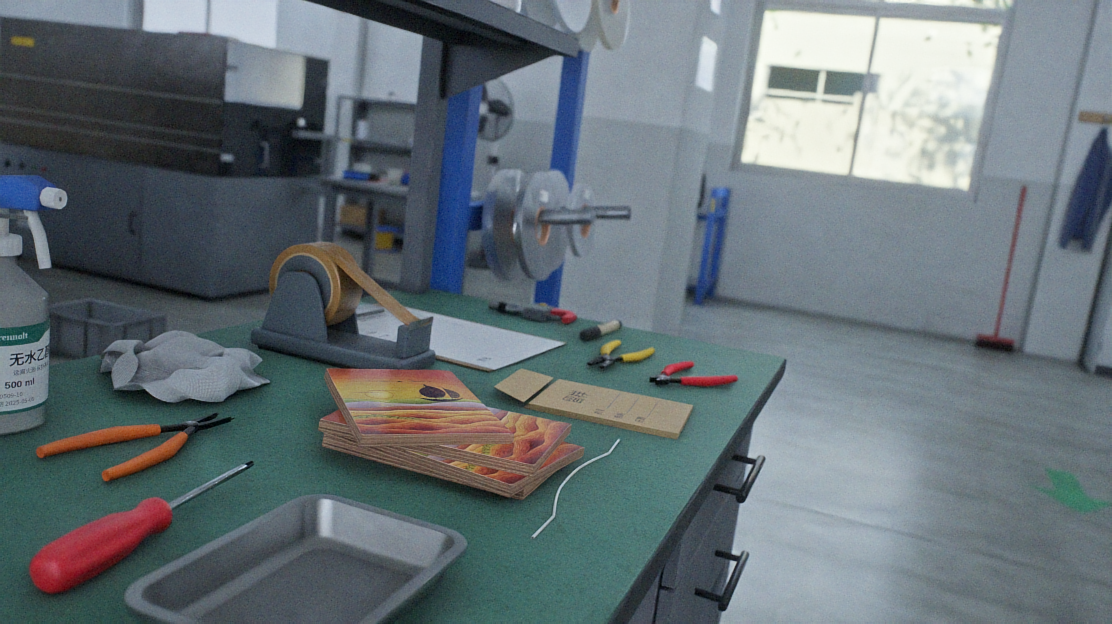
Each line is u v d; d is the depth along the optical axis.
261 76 5.588
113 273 5.042
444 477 0.761
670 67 3.915
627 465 0.849
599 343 1.350
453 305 1.497
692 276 7.281
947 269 6.600
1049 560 2.804
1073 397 5.180
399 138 8.072
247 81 5.630
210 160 4.706
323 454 0.783
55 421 0.782
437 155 1.526
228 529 0.626
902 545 2.778
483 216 1.674
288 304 1.071
